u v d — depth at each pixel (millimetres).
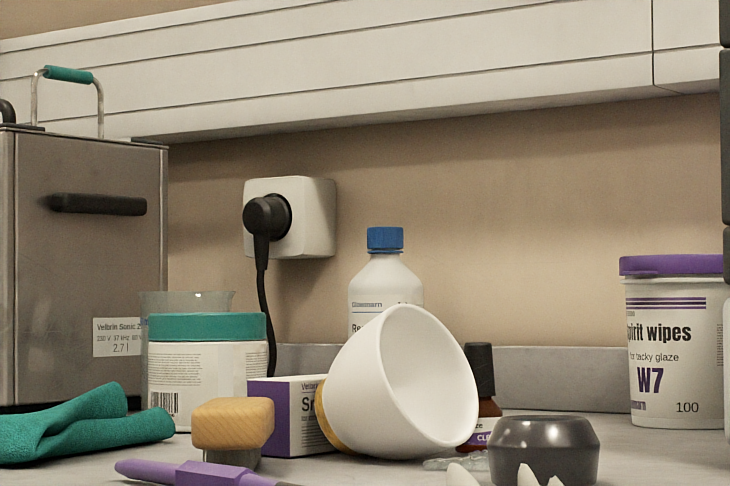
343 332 1288
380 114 1206
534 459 653
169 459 808
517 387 1161
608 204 1141
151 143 1200
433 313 1233
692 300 969
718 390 969
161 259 1201
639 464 765
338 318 1291
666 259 971
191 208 1397
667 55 1051
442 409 820
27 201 1087
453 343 818
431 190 1238
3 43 1470
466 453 828
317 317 1305
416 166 1247
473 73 1148
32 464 788
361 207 1280
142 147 1187
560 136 1168
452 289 1223
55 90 1424
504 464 661
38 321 1093
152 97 1347
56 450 793
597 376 1121
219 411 708
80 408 816
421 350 826
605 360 1117
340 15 1224
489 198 1204
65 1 1506
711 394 968
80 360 1125
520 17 1123
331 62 1228
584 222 1153
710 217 1092
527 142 1185
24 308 1082
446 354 822
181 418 967
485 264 1205
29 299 1086
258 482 619
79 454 839
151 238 1192
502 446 661
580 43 1092
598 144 1148
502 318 1194
